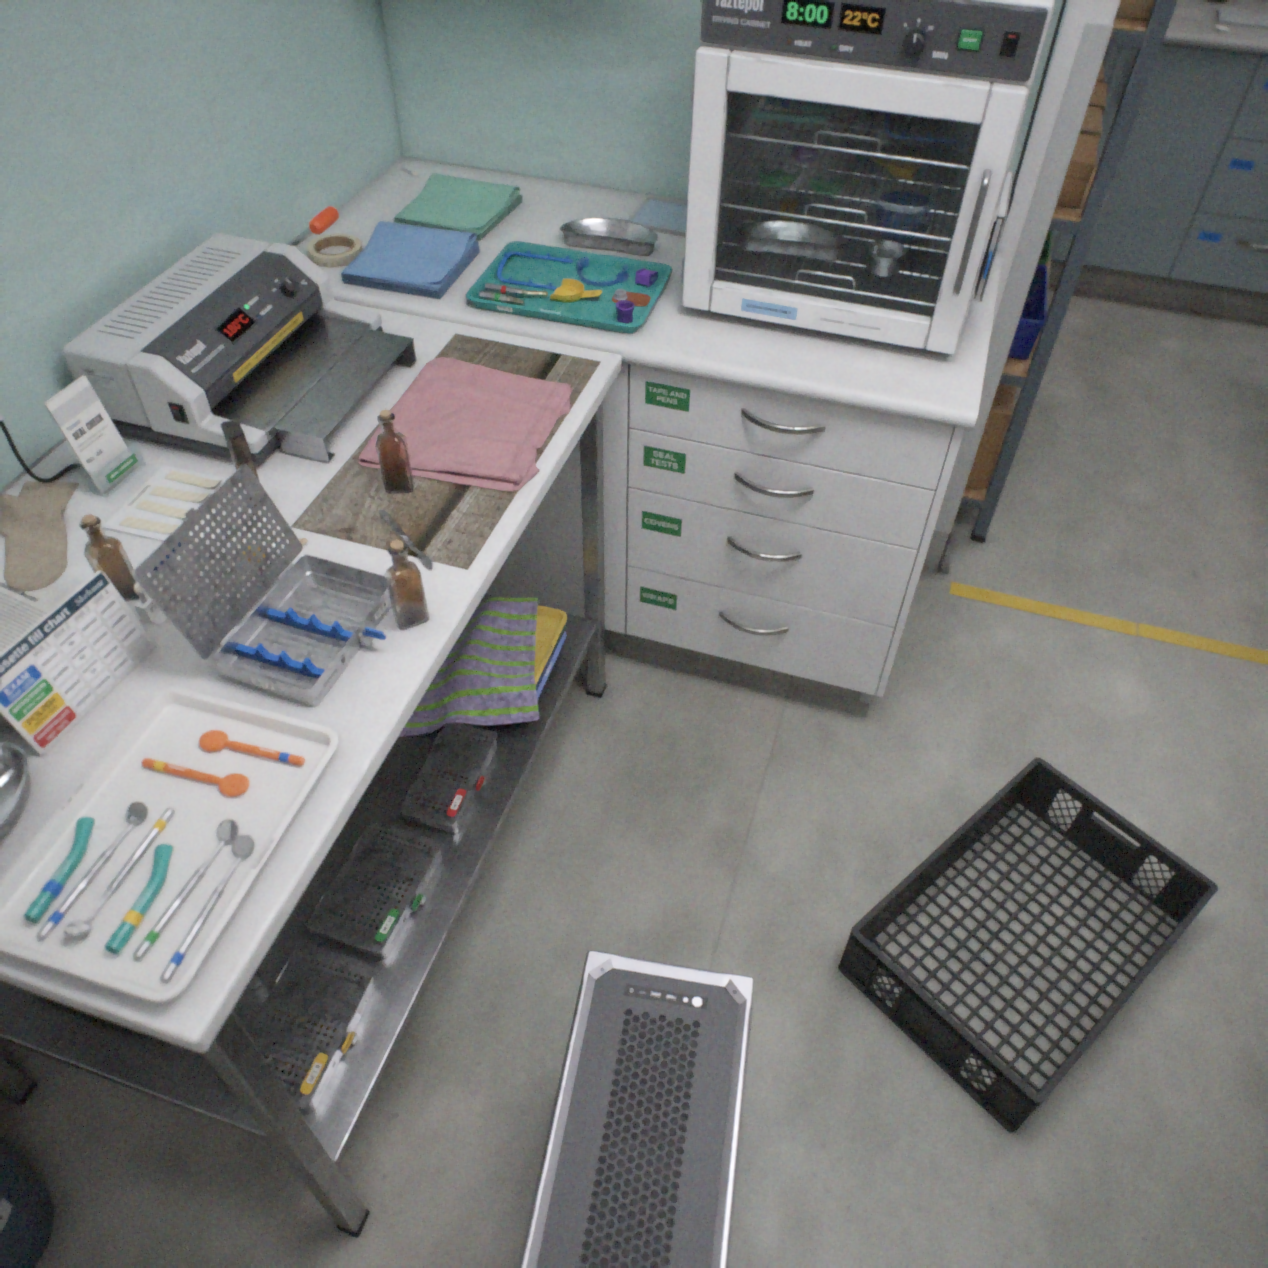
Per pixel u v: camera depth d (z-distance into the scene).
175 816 1.108
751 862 2.089
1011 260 2.078
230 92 1.745
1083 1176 1.693
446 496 1.495
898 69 1.494
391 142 2.270
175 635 1.297
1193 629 2.570
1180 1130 1.746
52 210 1.456
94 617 1.202
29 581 1.354
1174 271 3.538
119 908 1.033
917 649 2.506
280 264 1.673
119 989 0.957
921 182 1.912
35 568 1.372
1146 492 2.947
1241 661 2.498
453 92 2.187
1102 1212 1.657
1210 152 3.256
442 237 1.972
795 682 2.379
